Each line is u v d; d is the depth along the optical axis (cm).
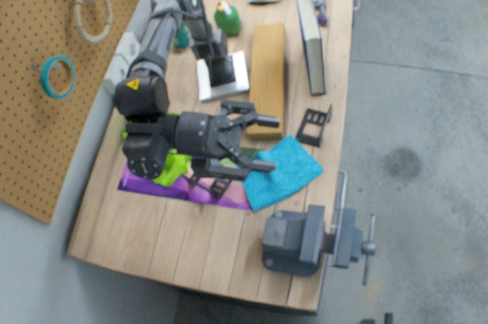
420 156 189.8
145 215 106.4
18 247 84.5
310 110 109.0
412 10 228.1
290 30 122.7
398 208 181.9
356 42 225.3
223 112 70.8
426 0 229.6
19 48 75.6
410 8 229.0
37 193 87.3
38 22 79.6
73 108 97.3
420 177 185.5
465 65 205.1
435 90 202.6
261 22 126.4
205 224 102.1
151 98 60.5
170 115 67.8
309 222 84.0
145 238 103.7
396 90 207.4
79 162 106.1
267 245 88.8
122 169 113.8
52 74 87.6
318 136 99.3
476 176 178.9
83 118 102.0
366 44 223.5
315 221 83.8
